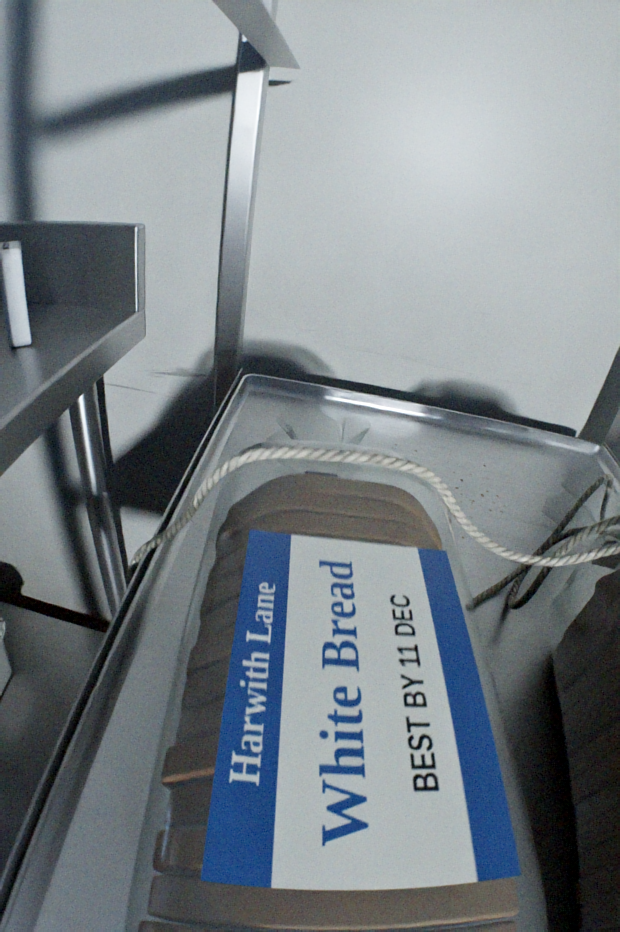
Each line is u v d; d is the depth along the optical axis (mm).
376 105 380
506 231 432
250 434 427
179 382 587
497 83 348
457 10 313
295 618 136
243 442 415
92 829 158
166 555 291
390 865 82
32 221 460
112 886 140
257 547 158
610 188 383
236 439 417
